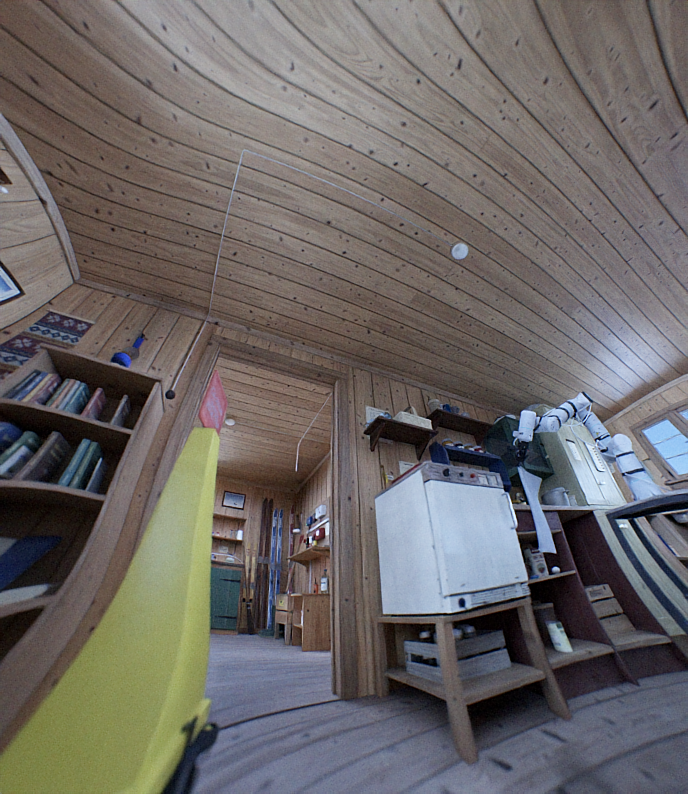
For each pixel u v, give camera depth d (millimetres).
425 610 979
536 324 2161
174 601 627
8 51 1003
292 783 616
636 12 972
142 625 573
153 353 1637
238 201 1432
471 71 1010
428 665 935
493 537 1165
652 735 840
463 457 2194
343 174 1361
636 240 1566
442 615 925
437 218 1552
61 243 1416
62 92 1043
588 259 1692
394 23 919
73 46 971
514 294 1950
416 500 1264
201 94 1034
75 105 1062
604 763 712
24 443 848
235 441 3428
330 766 647
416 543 1170
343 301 1993
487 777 626
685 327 2170
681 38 1028
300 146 1238
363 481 1772
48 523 892
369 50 961
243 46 945
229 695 1018
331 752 686
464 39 957
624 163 1259
